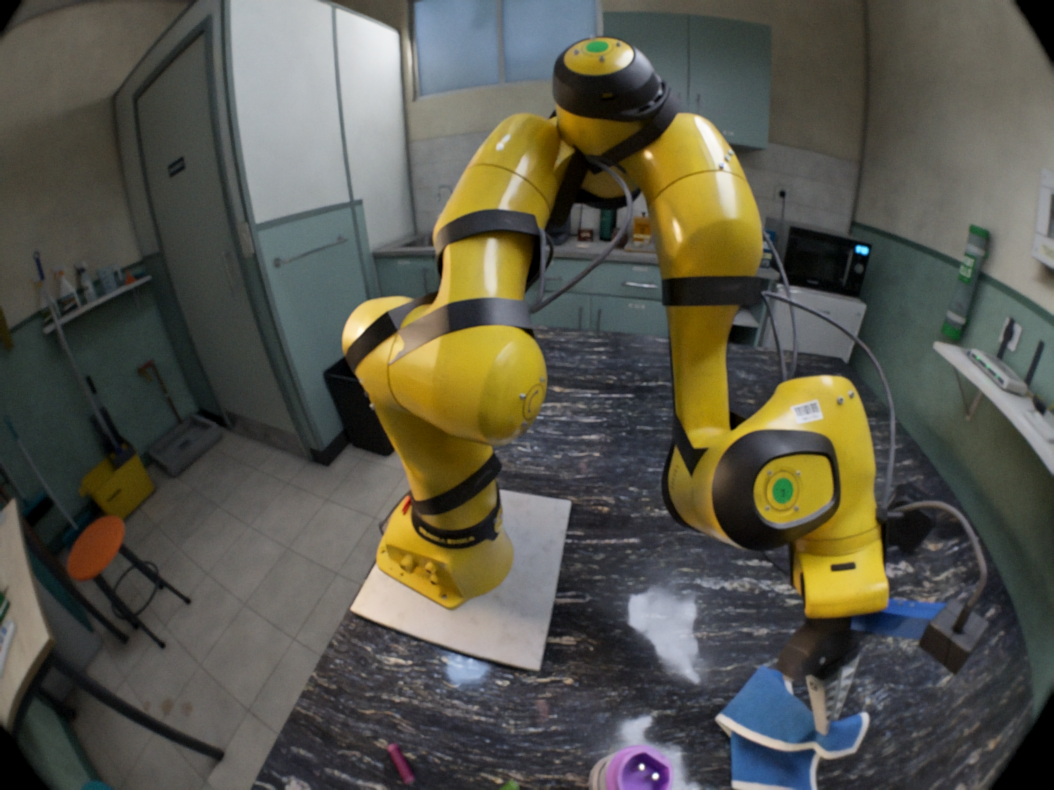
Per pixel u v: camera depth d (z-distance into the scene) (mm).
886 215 1154
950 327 742
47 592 499
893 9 642
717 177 262
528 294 1778
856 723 169
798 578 225
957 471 704
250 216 1111
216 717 660
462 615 443
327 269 1582
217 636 902
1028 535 319
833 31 1002
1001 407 401
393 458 1782
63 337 946
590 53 262
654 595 463
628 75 260
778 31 1133
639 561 515
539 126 340
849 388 226
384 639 417
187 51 790
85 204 1027
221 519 1372
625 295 1637
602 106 282
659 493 630
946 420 797
